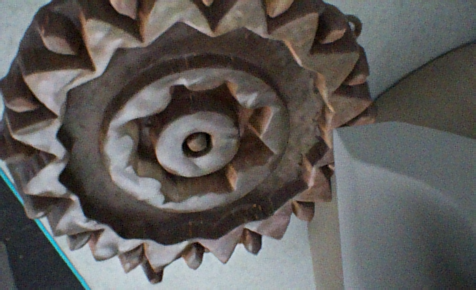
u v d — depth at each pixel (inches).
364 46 13.49
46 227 14.49
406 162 5.43
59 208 9.93
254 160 10.02
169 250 10.56
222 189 10.18
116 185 9.73
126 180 9.71
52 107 8.89
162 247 10.50
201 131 9.51
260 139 10.10
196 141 9.58
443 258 4.98
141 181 9.77
